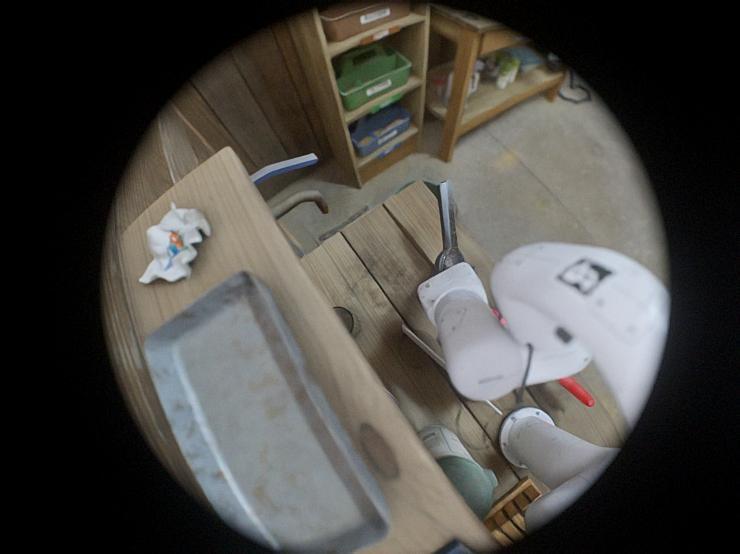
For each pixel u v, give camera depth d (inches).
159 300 8.84
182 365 8.06
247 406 7.66
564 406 19.49
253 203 9.48
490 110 55.02
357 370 7.79
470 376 9.01
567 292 6.00
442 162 64.42
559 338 5.92
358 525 6.50
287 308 8.41
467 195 61.72
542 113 66.74
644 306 4.72
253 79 38.30
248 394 7.75
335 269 23.64
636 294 4.93
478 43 34.68
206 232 9.00
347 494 6.88
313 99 48.88
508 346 8.81
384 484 6.96
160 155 20.34
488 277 22.49
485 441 19.38
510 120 66.57
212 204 9.64
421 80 45.37
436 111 54.74
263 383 7.81
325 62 32.48
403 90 45.02
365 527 6.33
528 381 9.12
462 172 63.35
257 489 7.03
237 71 35.31
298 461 7.19
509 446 18.55
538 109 67.17
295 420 7.48
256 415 7.58
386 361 21.41
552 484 12.24
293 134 53.24
